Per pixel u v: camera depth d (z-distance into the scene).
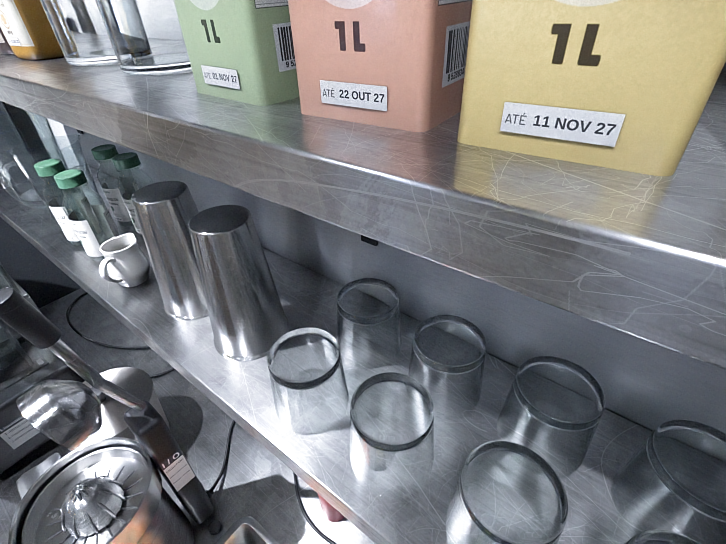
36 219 0.826
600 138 0.128
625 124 0.123
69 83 0.307
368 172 0.141
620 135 0.125
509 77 0.135
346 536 0.739
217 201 0.727
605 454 0.374
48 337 0.443
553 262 0.113
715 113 0.175
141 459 0.629
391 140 0.164
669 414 0.374
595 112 0.125
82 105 0.275
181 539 0.678
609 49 0.116
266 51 0.209
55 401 0.465
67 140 1.097
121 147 0.883
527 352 0.445
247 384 0.458
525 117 0.138
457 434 0.396
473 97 0.146
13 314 0.410
